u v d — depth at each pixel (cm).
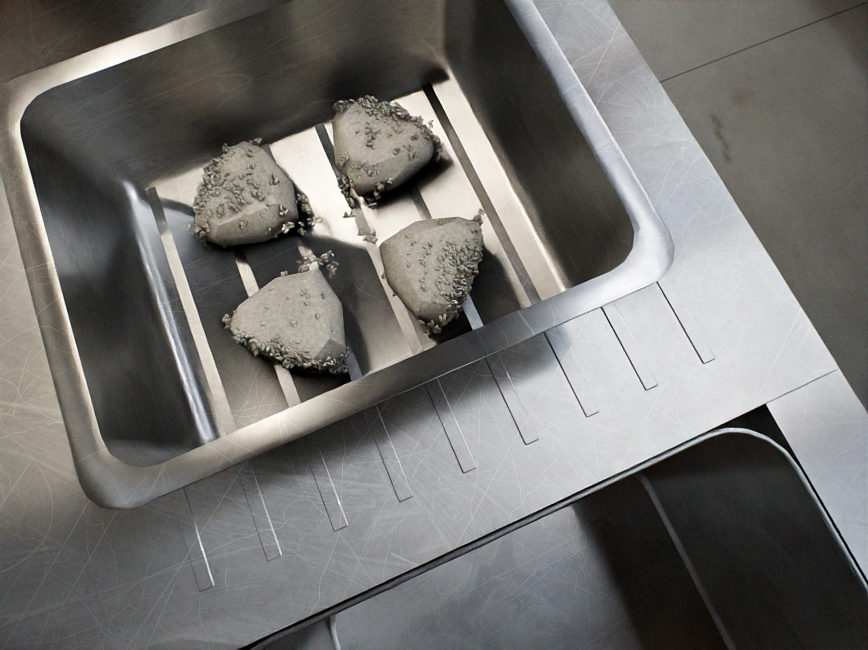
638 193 30.4
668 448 36.6
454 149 42.3
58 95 33.3
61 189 33.8
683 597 57.1
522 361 38.2
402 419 37.2
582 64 44.3
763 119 145.9
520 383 37.8
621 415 37.2
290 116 42.1
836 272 134.8
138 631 34.0
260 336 34.9
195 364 38.2
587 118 31.7
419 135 38.8
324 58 39.0
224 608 34.3
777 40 152.3
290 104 41.4
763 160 142.8
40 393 37.8
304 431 27.3
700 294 39.3
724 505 46.7
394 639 56.3
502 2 34.3
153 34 33.4
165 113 37.6
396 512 35.7
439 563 34.9
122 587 34.6
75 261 31.9
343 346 36.0
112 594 34.5
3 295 39.7
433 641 56.2
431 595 57.3
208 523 35.6
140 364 34.1
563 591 57.3
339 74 40.8
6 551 35.2
